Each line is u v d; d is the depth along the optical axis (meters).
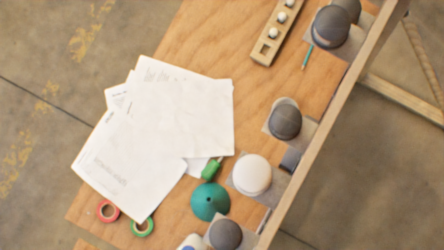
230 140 2.547
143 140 2.549
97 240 3.325
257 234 2.224
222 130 2.552
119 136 2.551
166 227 2.528
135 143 2.549
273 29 2.520
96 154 2.552
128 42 3.398
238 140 2.550
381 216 3.324
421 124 3.356
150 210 2.520
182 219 2.529
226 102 2.560
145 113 2.557
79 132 3.365
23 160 3.356
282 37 2.555
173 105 2.559
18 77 3.389
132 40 3.398
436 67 3.377
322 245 3.315
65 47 3.398
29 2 3.417
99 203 2.518
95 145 2.562
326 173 3.341
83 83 3.384
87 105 3.375
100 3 3.414
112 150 2.548
